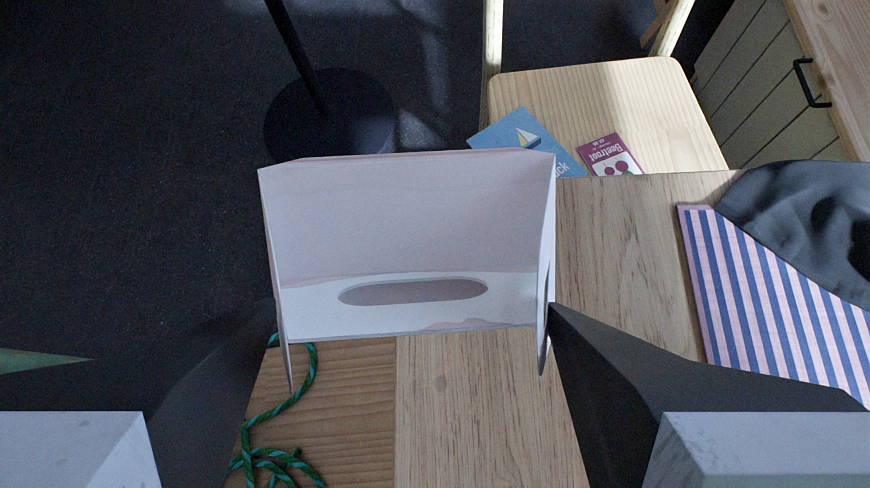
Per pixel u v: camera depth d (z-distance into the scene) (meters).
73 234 1.292
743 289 0.394
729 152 1.155
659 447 0.071
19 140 1.430
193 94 1.462
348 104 1.381
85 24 1.610
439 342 0.394
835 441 0.066
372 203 0.150
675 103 0.817
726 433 0.067
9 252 1.281
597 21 1.486
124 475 0.062
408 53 1.478
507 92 0.846
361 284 0.131
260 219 1.278
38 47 1.580
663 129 0.797
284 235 0.144
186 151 1.379
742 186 0.431
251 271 1.220
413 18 1.535
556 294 0.405
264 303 0.122
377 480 0.613
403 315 0.106
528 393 0.375
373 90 1.409
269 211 0.148
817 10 0.880
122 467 0.062
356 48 1.498
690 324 0.389
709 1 1.492
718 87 1.191
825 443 0.066
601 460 0.092
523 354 0.387
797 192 0.418
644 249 0.416
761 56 1.020
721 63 1.178
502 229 0.146
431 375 0.384
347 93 1.401
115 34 1.583
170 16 1.602
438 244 0.143
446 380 0.382
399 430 0.369
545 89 0.844
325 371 0.672
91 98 1.479
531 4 1.530
